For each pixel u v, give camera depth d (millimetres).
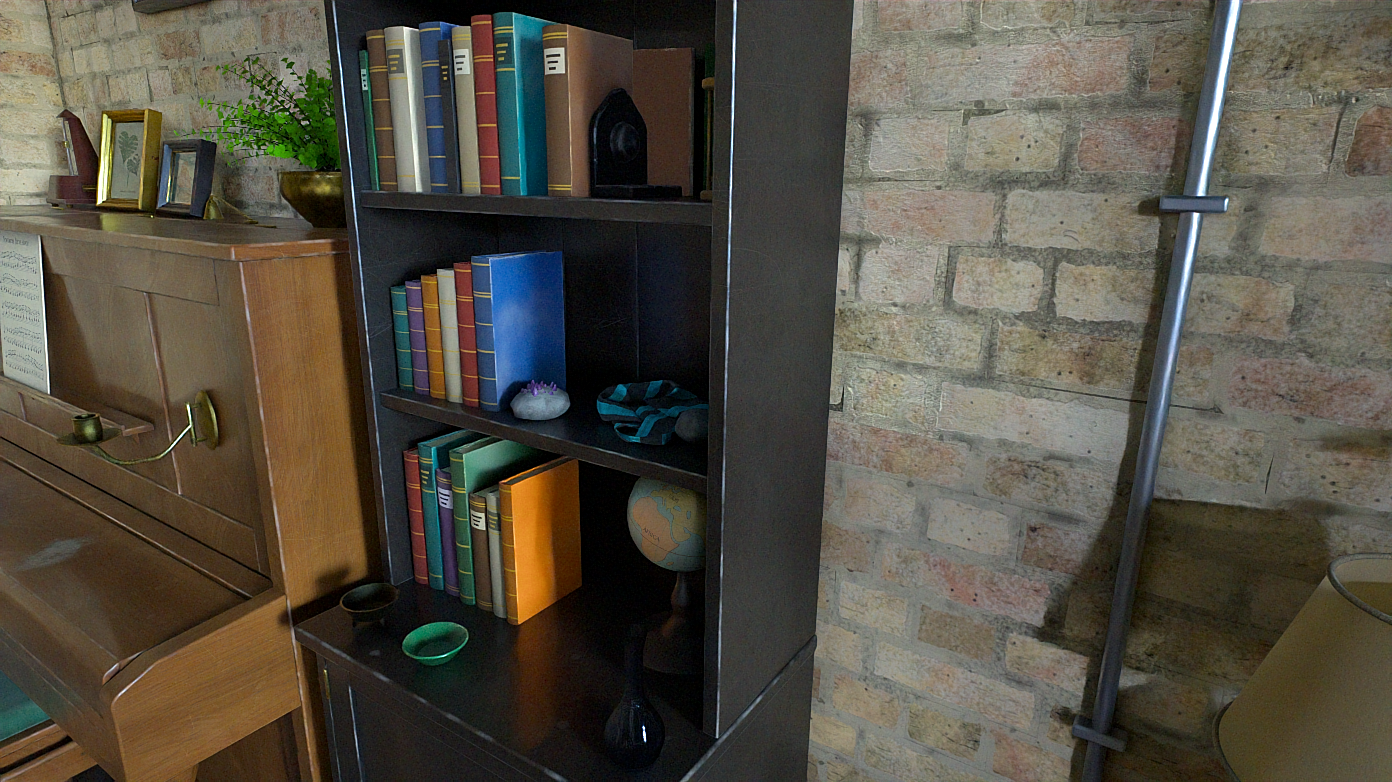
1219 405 785
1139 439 831
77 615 1133
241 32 1579
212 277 1125
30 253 1475
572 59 847
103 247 1308
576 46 848
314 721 1241
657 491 958
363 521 1258
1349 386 722
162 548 1330
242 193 1704
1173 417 808
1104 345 830
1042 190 832
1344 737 543
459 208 955
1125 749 906
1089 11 775
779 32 759
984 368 907
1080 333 841
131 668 1026
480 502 1104
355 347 1197
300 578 1181
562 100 853
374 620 1089
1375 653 536
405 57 977
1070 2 780
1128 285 803
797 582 1018
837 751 1142
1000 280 871
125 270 1280
